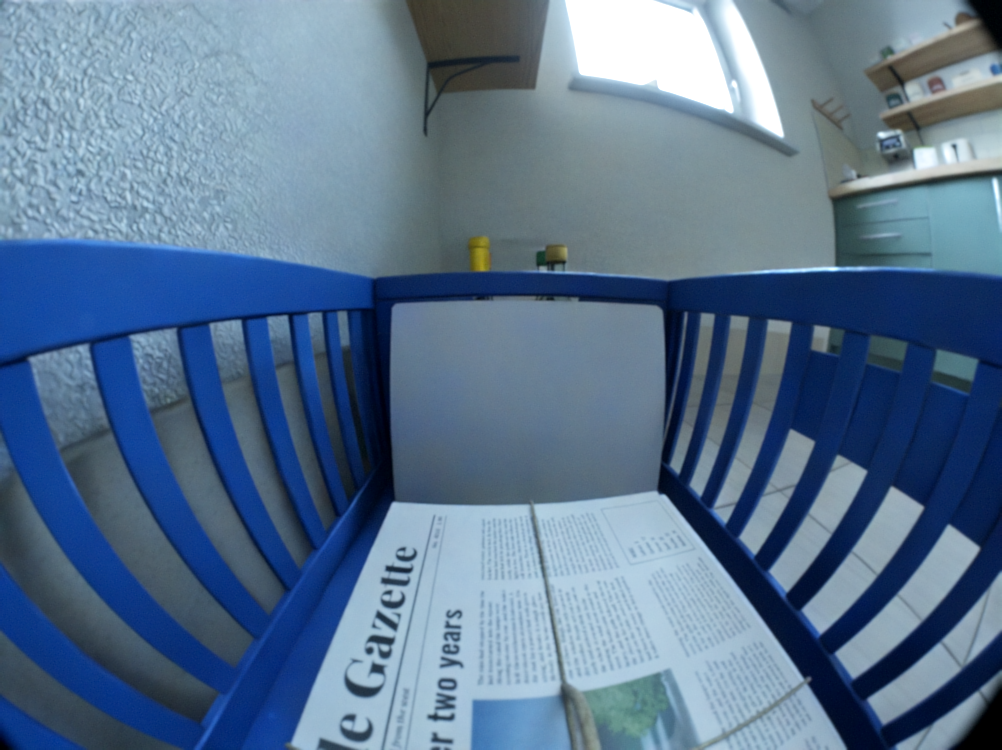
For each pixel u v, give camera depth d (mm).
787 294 101
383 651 68
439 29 313
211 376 84
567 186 645
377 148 289
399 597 94
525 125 601
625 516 139
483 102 586
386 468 276
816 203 511
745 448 302
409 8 247
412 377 238
